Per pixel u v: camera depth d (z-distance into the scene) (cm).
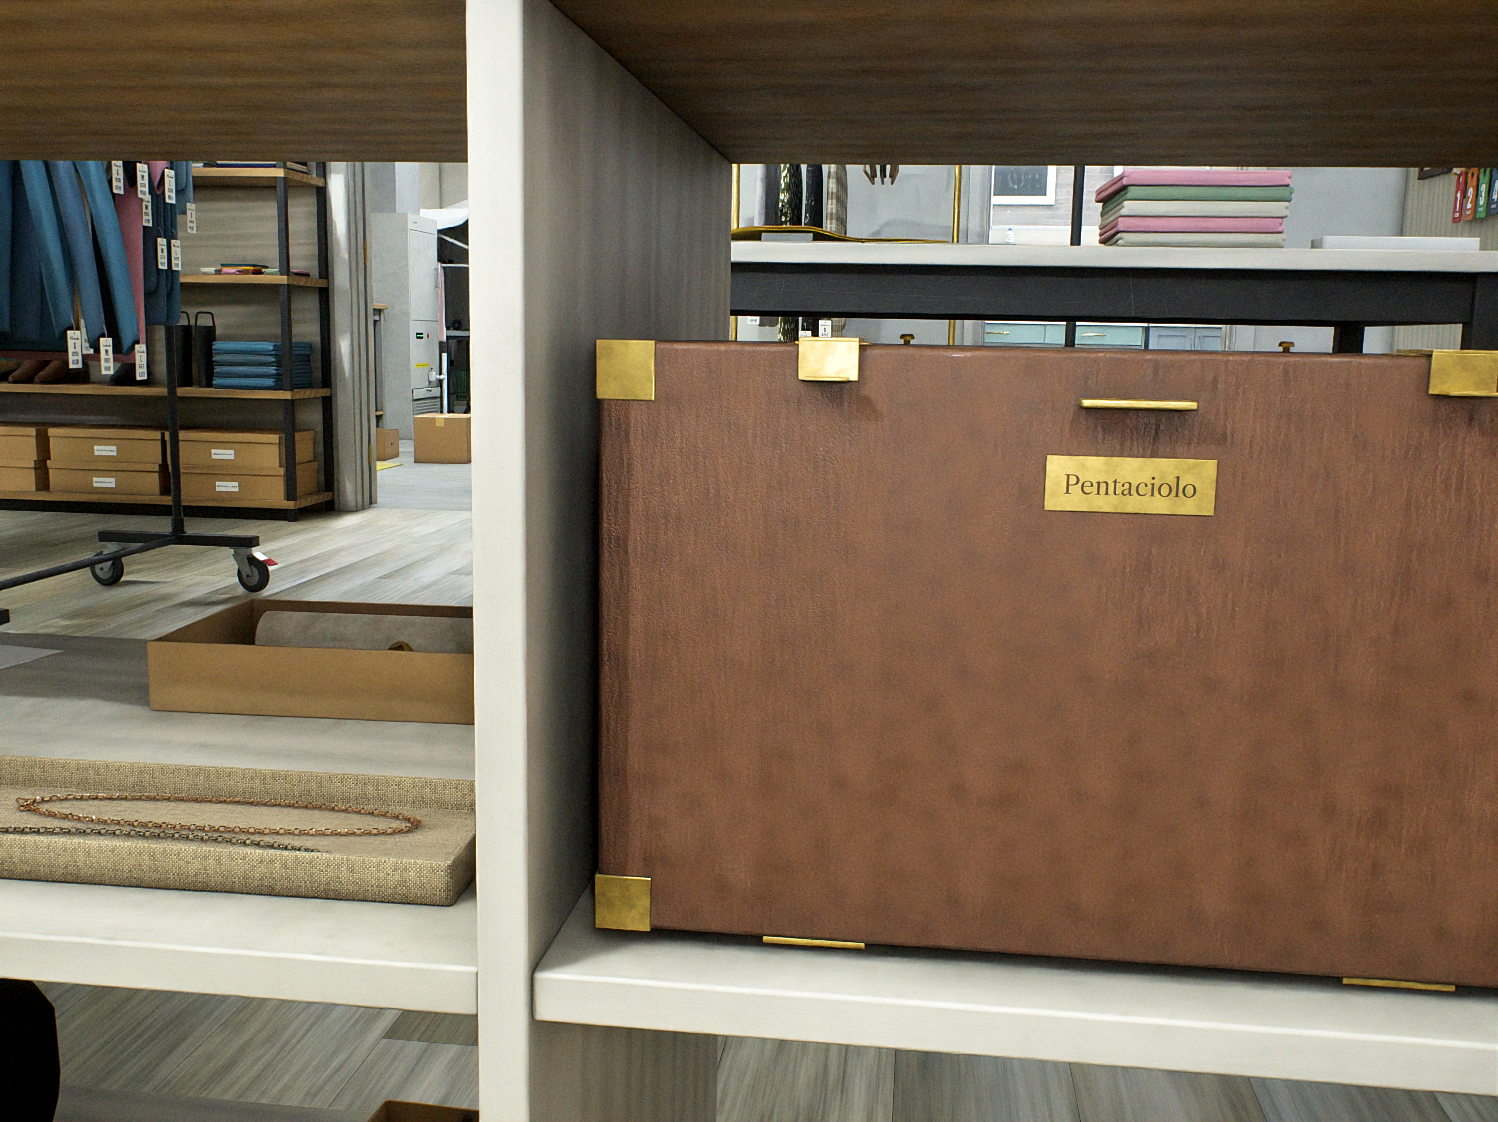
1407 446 49.4
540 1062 55.4
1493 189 417.4
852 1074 143.1
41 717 86.6
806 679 53.3
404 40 58.9
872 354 51.2
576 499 57.7
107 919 57.4
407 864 59.1
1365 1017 51.1
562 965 54.1
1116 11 51.2
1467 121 74.3
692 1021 52.9
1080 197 333.8
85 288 292.7
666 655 53.9
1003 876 53.6
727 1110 136.0
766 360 51.7
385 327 942.1
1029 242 1039.5
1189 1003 52.0
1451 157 88.3
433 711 86.7
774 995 52.3
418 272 951.6
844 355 51.0
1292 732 51.4
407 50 61.0
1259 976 54.3
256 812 69.2
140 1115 111.6
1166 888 52.9
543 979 53.4
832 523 52.3
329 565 443.5
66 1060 142.8
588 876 62.5
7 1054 99.4
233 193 561.0
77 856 60.7
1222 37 55.2
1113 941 53.4
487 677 51.4
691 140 81.4
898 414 51.4
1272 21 52.3
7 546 468.3
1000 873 53.6
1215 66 61.0
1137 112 73.5
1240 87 65.8
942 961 55.1
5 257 286.6
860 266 212.2
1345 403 49.4
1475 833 51.2
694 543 53.1
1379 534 50.0
